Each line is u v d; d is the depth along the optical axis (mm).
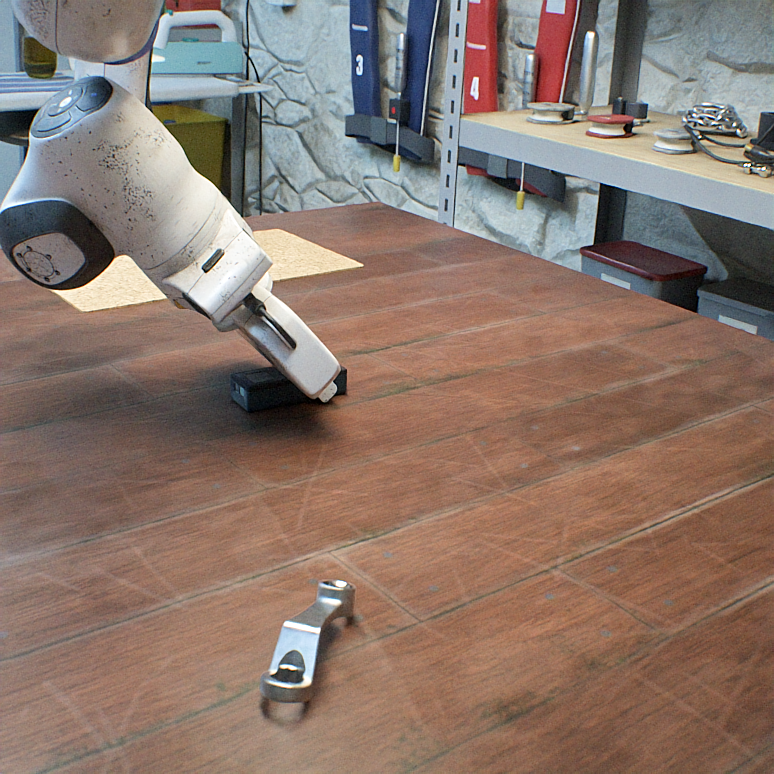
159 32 2646
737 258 1950
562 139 1657
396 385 1035
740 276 1952
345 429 938
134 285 1268
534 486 858
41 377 1007
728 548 783
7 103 2284
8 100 2284
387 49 2611
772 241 1888
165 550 741
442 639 664
